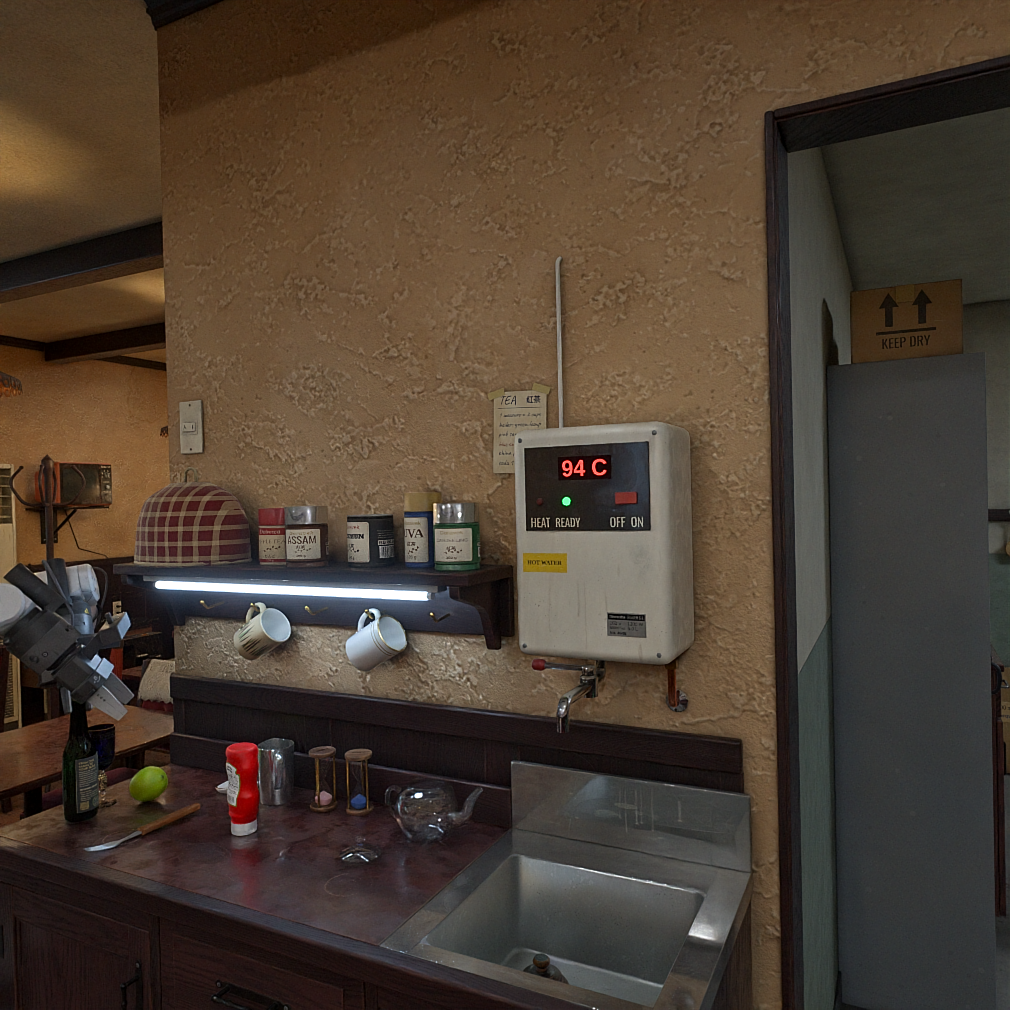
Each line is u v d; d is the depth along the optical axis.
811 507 1.783
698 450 1.278
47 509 4.092
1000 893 2.535
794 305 1.551
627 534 1.163
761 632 1.239
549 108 1.385
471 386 1.468
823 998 1.833
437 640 1.513
